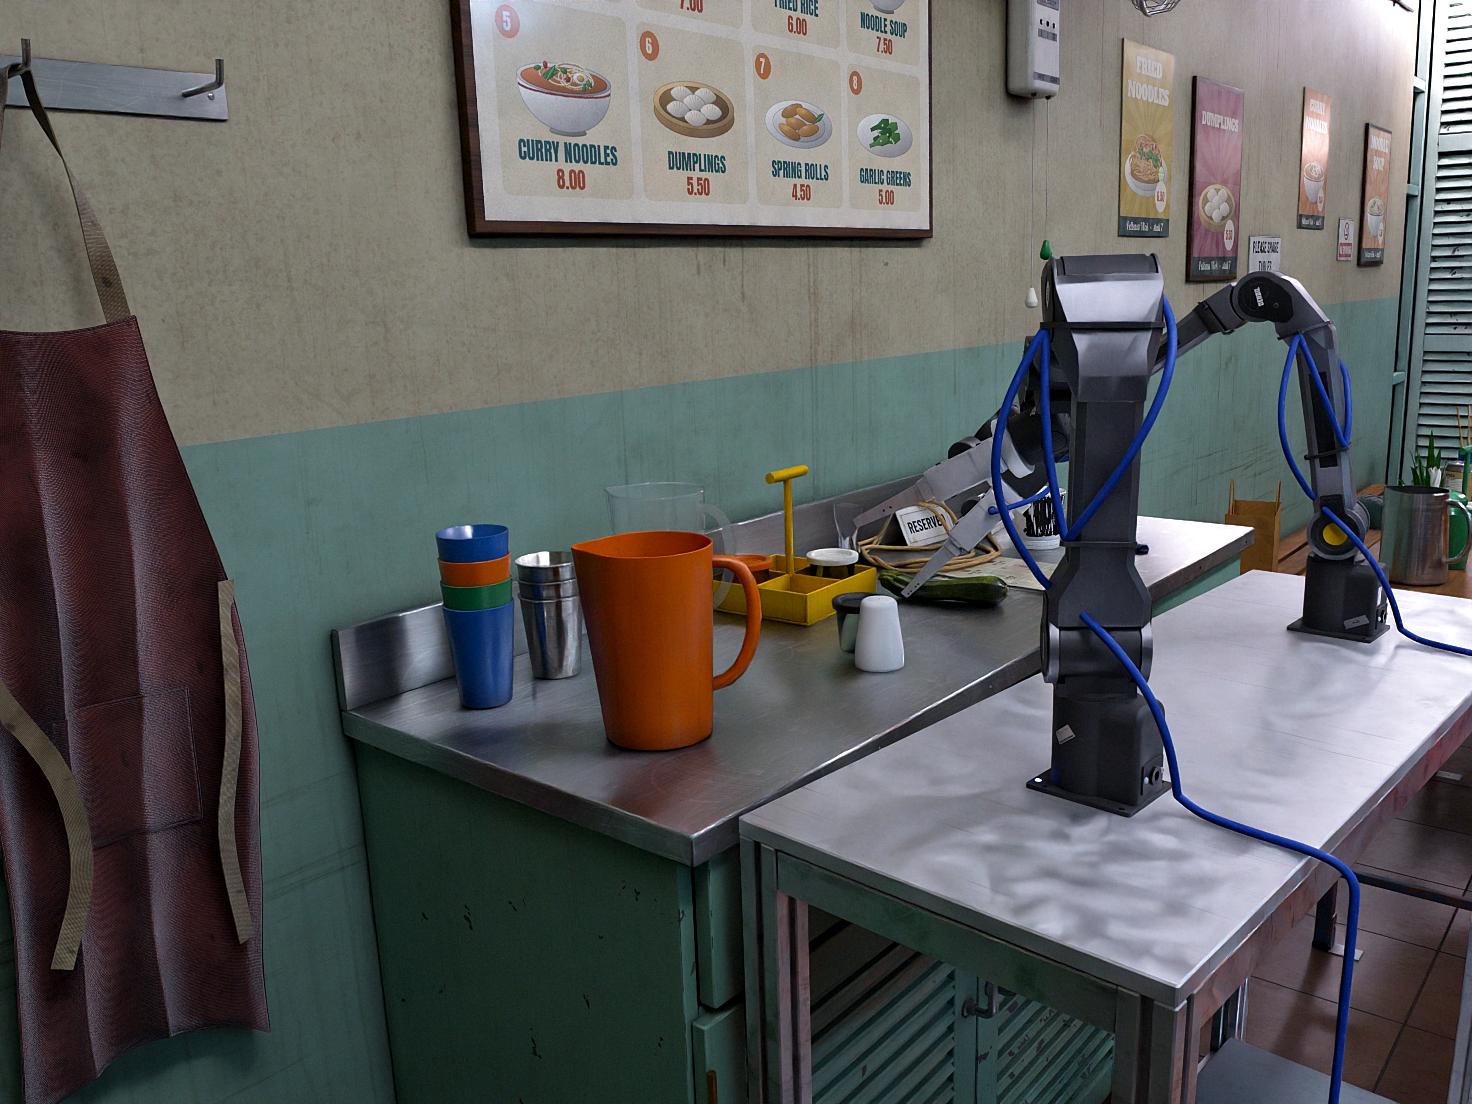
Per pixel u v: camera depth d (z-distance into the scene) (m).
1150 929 0.781
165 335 1.094
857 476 1.985
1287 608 1.503
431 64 1.276
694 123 1.568
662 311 1.590
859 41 1.823
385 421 1.285
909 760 1.075
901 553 1.911
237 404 1.155
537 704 1.273
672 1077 1.047
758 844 0.973
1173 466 3.097
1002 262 2.279
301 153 1.175
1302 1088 1.580
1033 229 2.361
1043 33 2.184
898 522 1.972
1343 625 1.380
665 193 1.542
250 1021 1.177
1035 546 1.900
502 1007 1.204
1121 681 0.963
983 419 2.291
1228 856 0.874
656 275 1.573
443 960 1.261
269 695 1.217
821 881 0.921
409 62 1.255
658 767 1.093
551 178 1.396
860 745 1.130
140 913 1.082
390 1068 1.387
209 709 1.126
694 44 1.551
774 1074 1.001
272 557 1.202
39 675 1.001
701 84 1.570
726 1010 1.040
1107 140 2.576
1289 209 3.620
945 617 1.541
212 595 1.103
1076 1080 1.703
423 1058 1.332
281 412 1.192
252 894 1.159
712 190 1.610
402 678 1.318
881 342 1.995
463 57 1.285
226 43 1.104
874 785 1.024
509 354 1.403
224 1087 1.225
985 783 1.019
